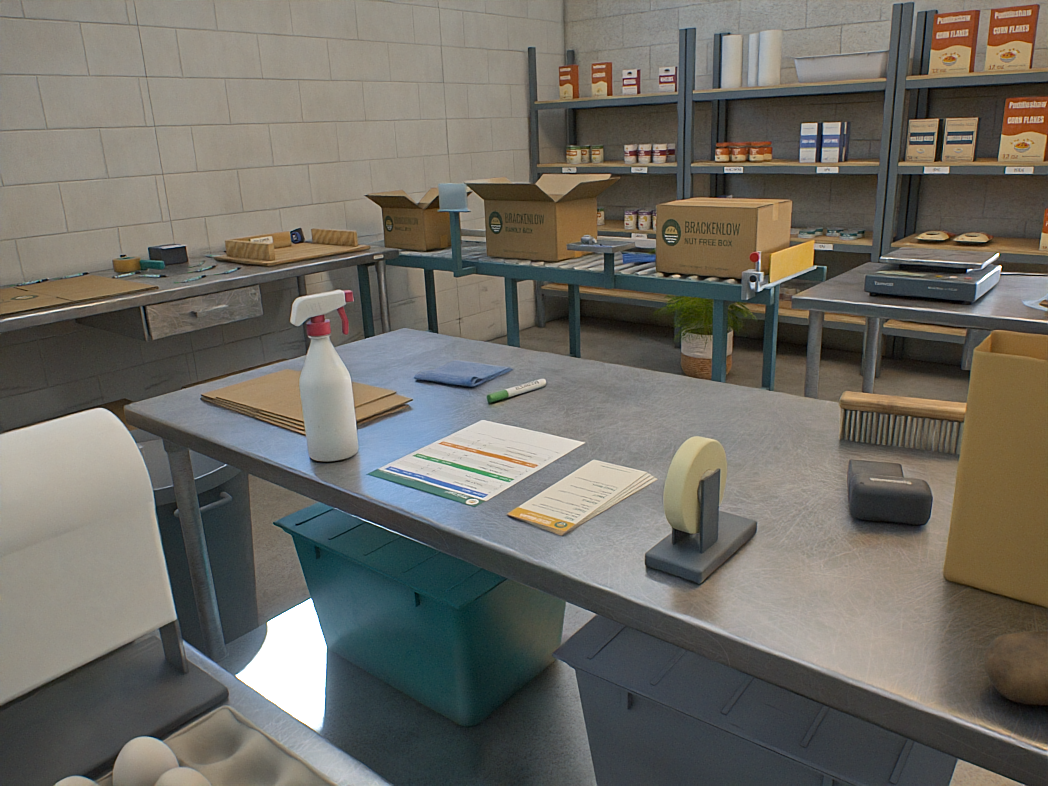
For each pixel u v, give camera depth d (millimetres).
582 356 4984
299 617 1934
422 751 1496
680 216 2984
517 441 1332
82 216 3342
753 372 4526
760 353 4891
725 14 4802
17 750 617
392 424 1436
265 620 2371
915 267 2565
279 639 1851
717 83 4896
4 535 535
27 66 3095
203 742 614
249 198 3916
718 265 2939
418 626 1517
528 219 3471
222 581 2061
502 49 5092
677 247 3026
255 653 1804
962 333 4012
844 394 1281
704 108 5040
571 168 5228
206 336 3862
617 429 1368
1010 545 833
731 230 2872
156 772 545
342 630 1723
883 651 771
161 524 1906
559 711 1586
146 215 3546
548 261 3507
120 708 660
